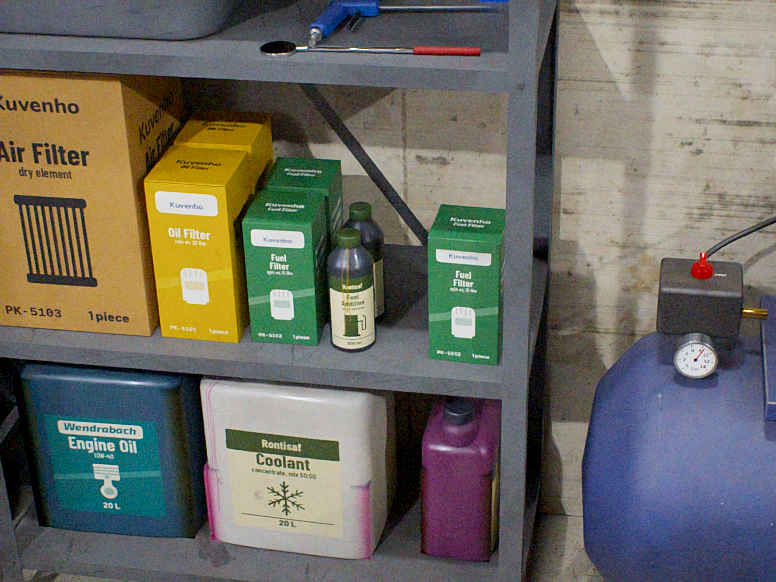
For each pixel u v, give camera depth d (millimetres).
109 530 2613
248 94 2494
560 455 2753
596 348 2622
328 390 2398
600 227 2501
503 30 2094
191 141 2324
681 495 2162
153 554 2570
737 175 2410
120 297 2316
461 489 2459
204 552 2572
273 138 2527
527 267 2105
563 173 2464
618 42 2333
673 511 2166
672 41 2316
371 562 2540
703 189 2433
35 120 2181
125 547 2587
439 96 2434
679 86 2351
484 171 2488
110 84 2131
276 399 2404
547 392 2688
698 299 2161
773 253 2468
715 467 2157
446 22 2126
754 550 2157
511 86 1971
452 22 2125
